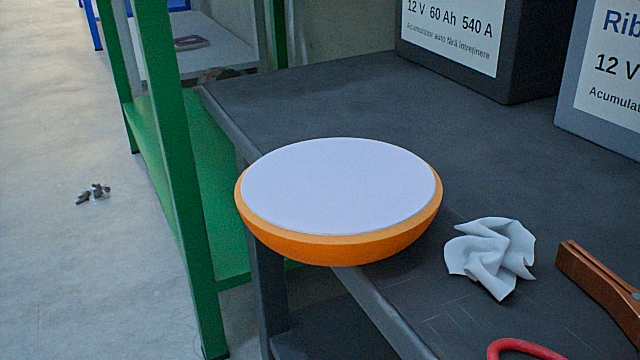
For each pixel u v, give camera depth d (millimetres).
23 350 1133
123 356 1105
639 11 421
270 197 364
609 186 427
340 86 665
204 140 1551
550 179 441
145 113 1762
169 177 859
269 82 691
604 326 297
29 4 4806
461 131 531
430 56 691
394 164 398
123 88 1836
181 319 1192
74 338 1157
